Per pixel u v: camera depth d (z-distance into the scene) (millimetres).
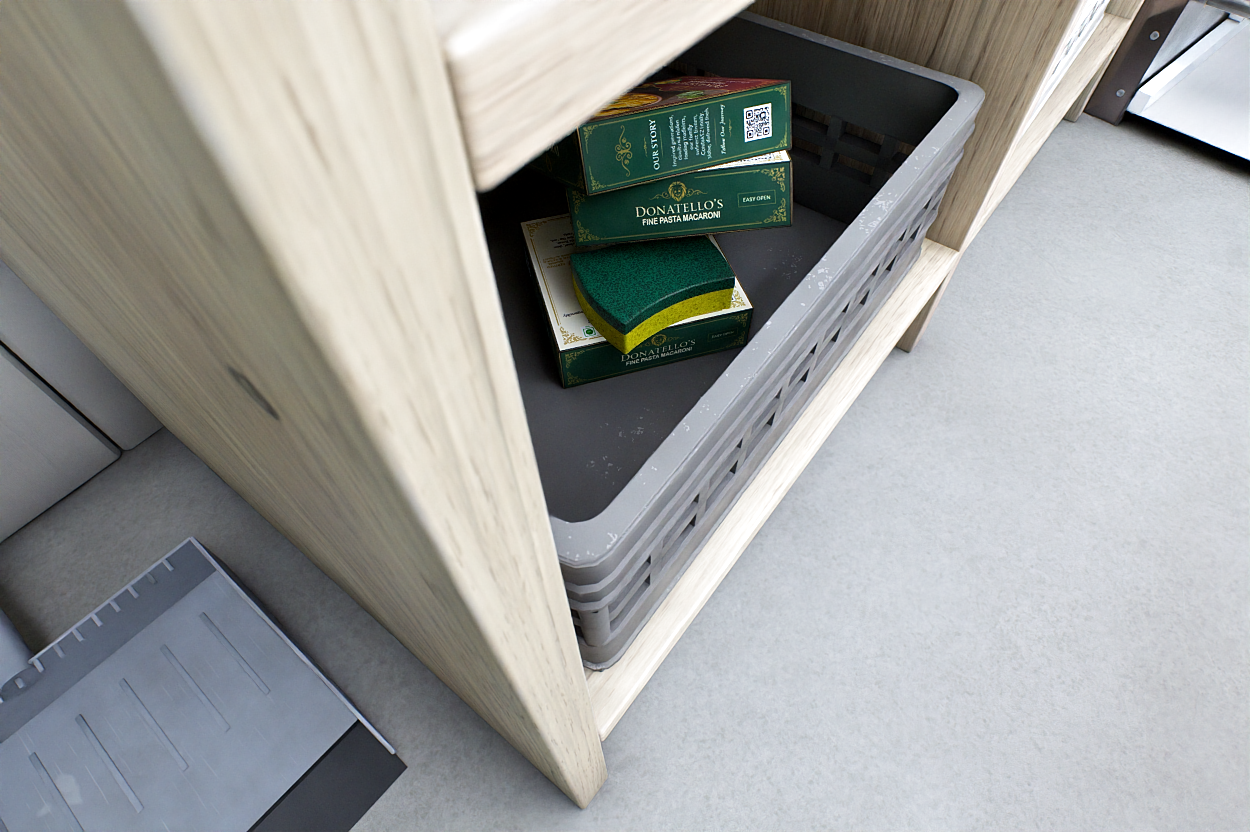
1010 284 680
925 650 476
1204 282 677
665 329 435
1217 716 449
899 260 464
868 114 474
